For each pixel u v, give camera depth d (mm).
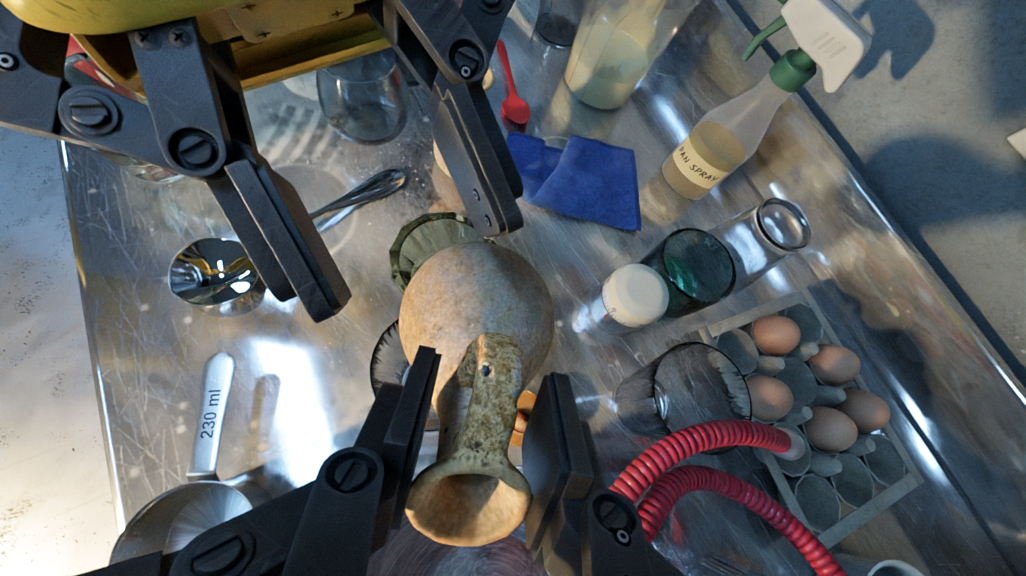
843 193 448
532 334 154
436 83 105
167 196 367
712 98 552
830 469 363
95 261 335
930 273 407
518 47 539
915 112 405
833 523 361
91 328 318
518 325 149
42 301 405
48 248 423
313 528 64
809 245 498
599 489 87
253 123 413
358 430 332
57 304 407
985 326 410
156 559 62
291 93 435
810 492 387
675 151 482
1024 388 377
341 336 356
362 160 425
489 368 100
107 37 109
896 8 393
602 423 379
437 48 99
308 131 422
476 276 155
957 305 398
